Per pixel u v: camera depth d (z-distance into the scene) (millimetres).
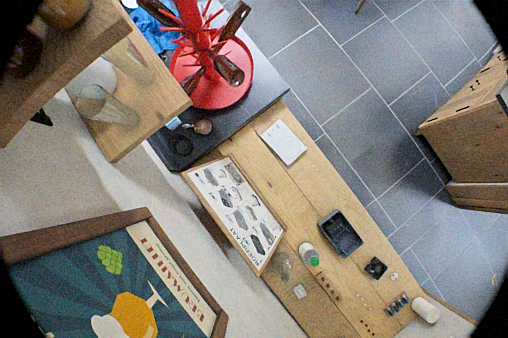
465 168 1645
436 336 890
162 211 642
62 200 334
